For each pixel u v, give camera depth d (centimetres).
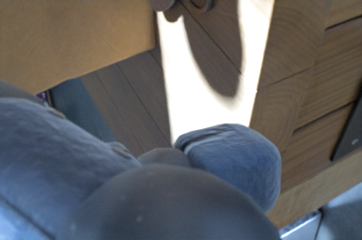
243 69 27.9
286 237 211.1
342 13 29.6
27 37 33.4
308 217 213.9
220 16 27.8
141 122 51.2
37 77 35.5
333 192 55.1
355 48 33.6
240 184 8.4
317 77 33.8
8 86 6.0
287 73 27.9
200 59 32.5
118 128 61.7
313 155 43.5
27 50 33.9
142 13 36.3
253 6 24.4
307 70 28.8
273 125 31.7
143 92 46.5
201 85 34.0
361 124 43.0
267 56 25.7
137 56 44.0
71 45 35.3
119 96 55.1
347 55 33.7
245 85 28.4
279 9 23.4
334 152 45.1
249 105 28.9
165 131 45.1
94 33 35.5
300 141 39.8
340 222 206.7
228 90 30.6
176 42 34.9
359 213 191.4
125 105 54.3
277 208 49.0
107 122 66.2
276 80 27.9
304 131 38.8
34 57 34.5
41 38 34.0
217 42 29.4
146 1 35.8
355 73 36.3
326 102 37.3
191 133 9.1
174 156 8.5
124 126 58.5
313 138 40.8
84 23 34.7
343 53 33.2
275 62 26.5
